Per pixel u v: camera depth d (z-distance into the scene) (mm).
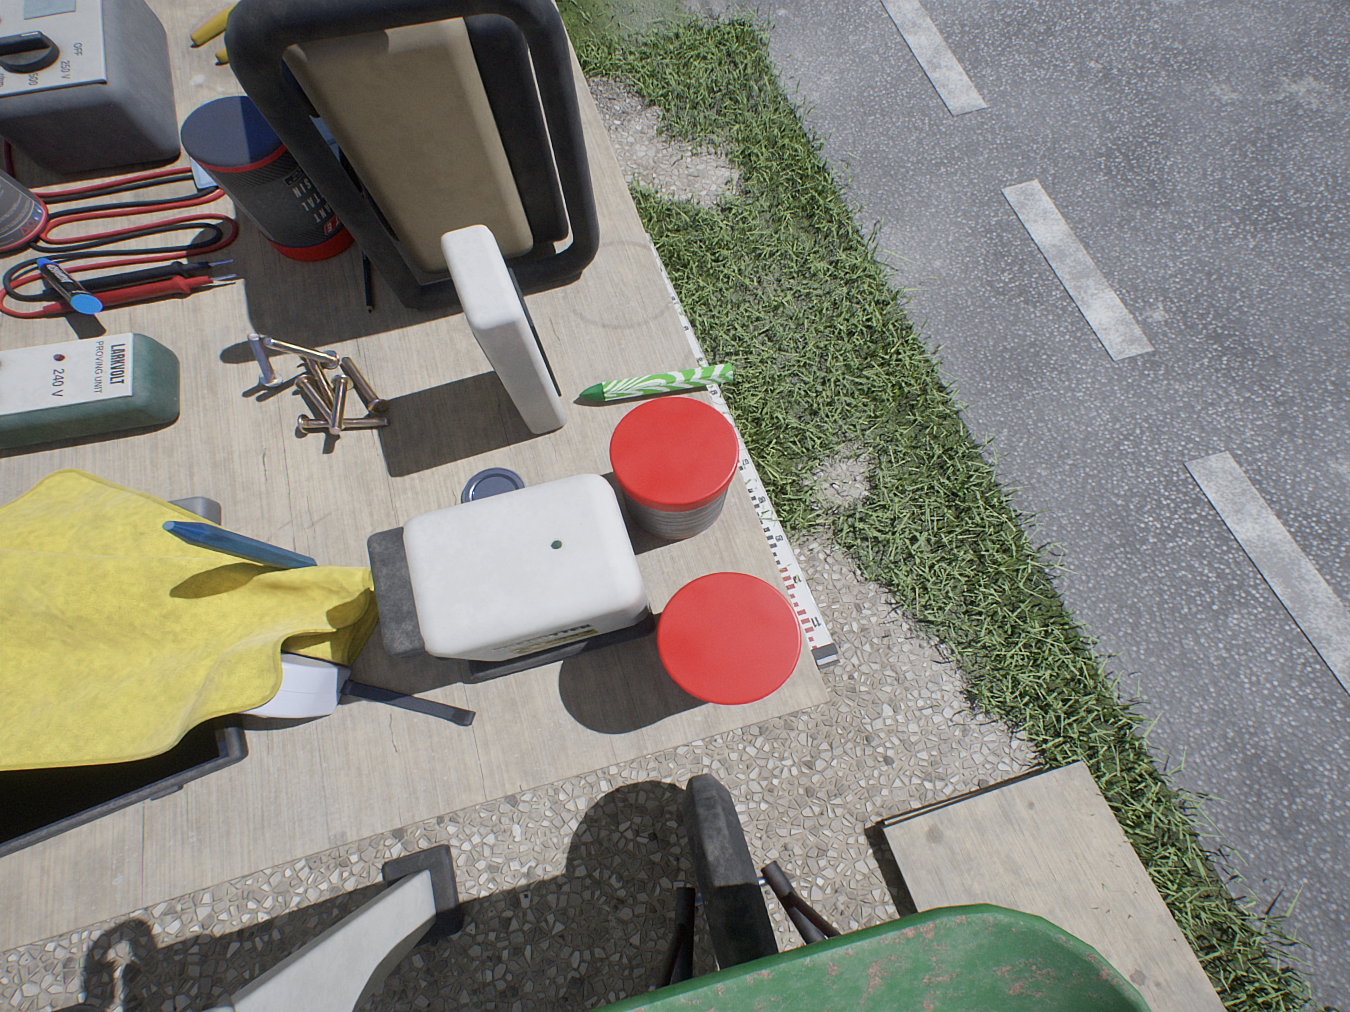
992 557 1232
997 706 1134
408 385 462
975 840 1026
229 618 395
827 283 1465
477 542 291
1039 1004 541
